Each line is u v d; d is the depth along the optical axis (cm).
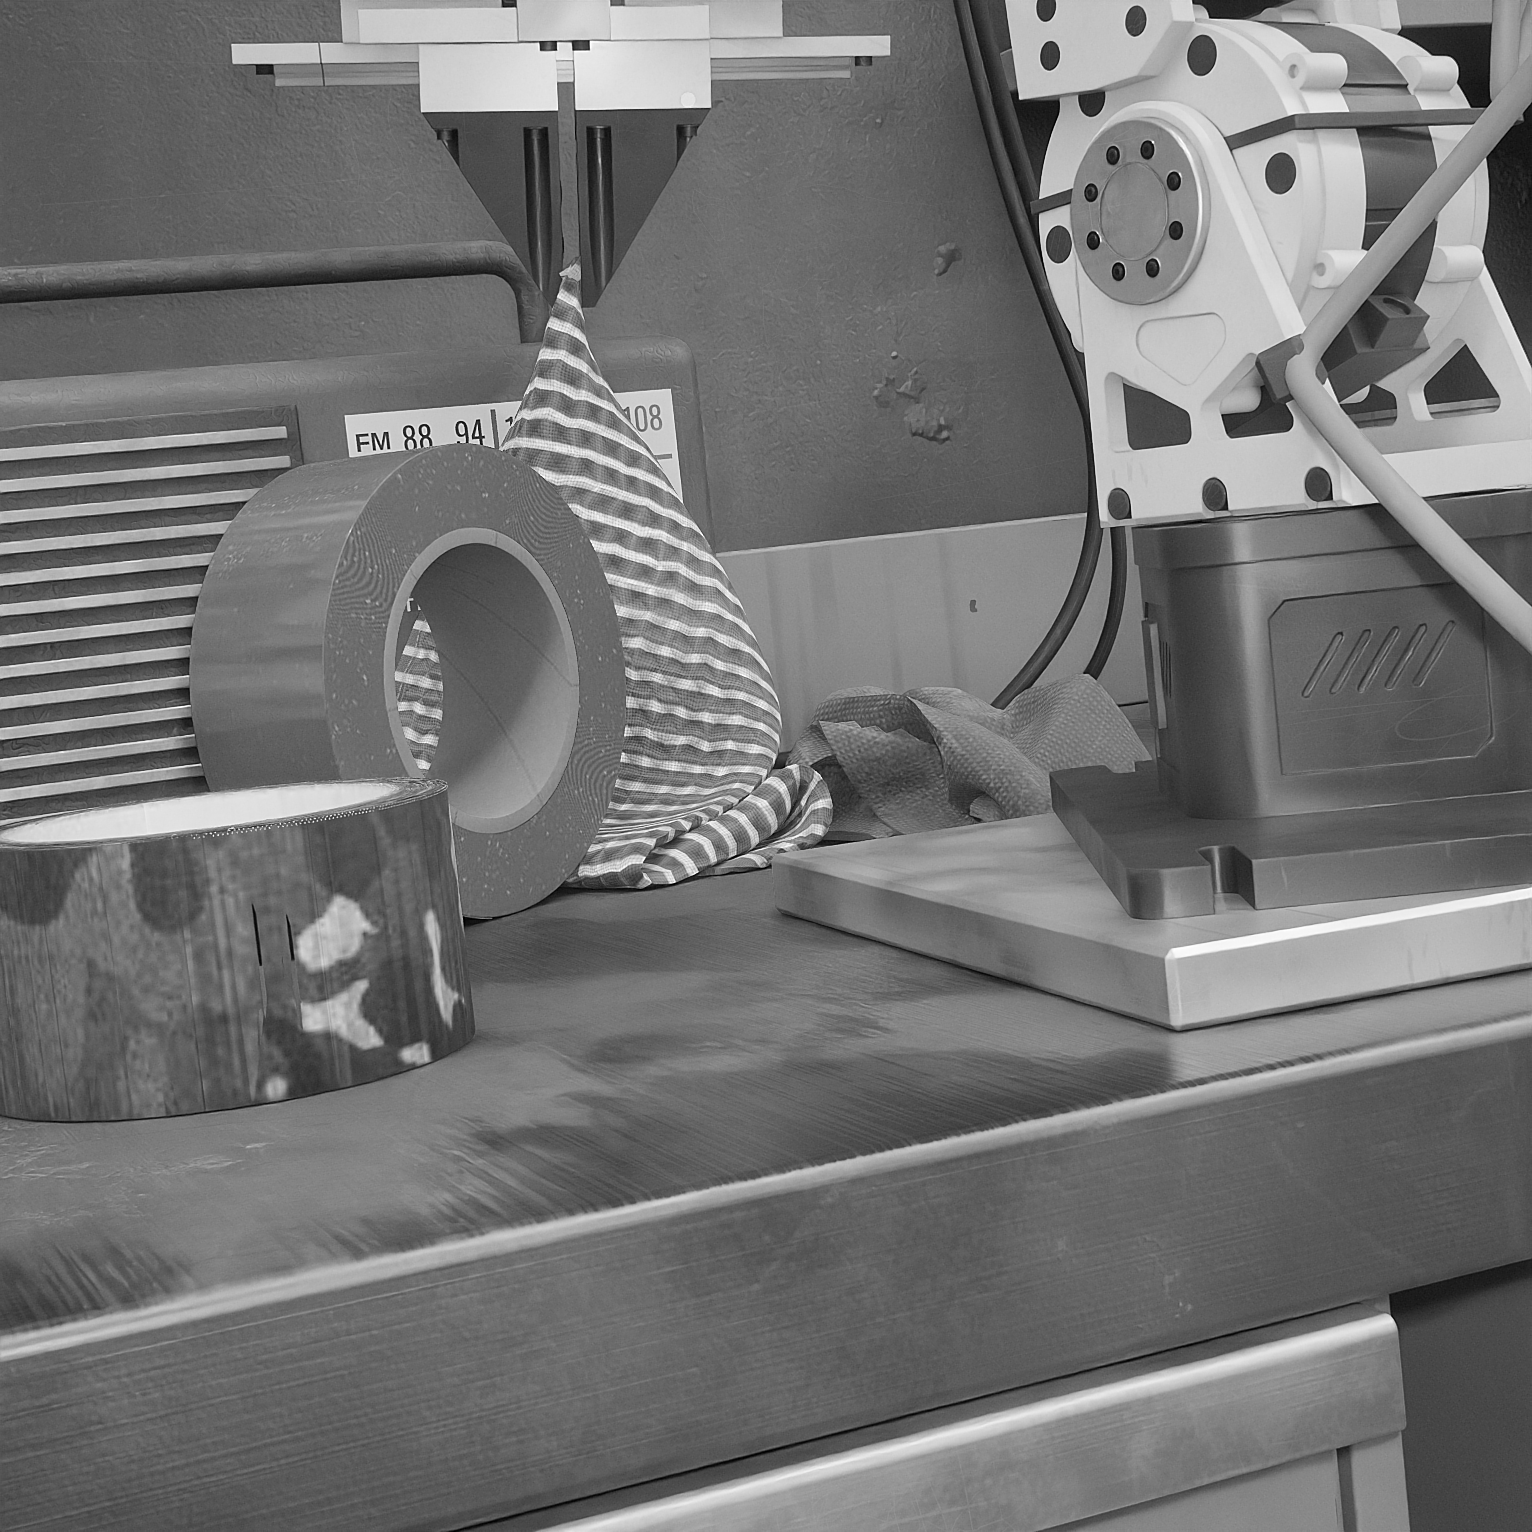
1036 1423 44.4
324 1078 52.4
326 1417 39.6
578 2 81.3
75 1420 38.1
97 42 107.6
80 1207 44.9
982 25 107.9
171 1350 38.6
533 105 83.0
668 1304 41.7
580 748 78.0
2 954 52.6
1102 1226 44.7
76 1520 38.2
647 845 77.3
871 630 118.0
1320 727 58.7
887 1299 43.2
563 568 77.6
